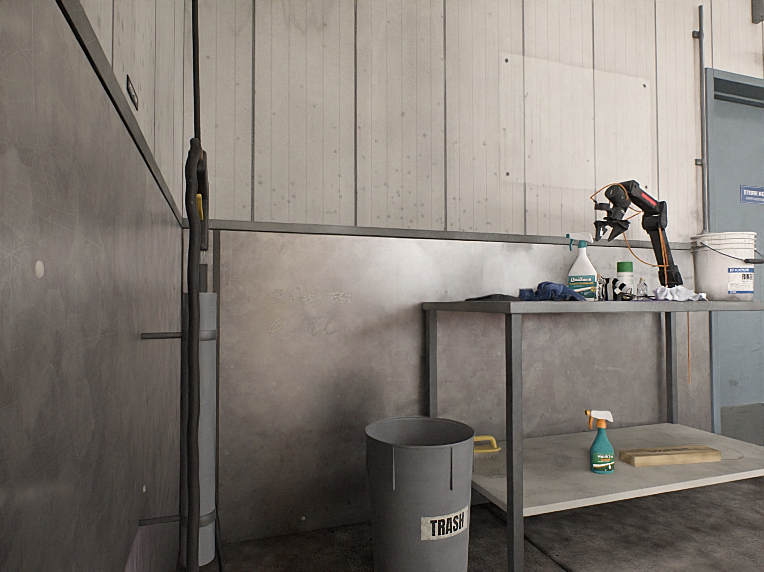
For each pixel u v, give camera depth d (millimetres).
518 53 2213
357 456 1918
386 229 1980
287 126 1862
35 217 375
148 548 977
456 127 2100
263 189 1827
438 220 2060
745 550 1703
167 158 1266
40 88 383
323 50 1917
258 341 1806
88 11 518
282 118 1857
